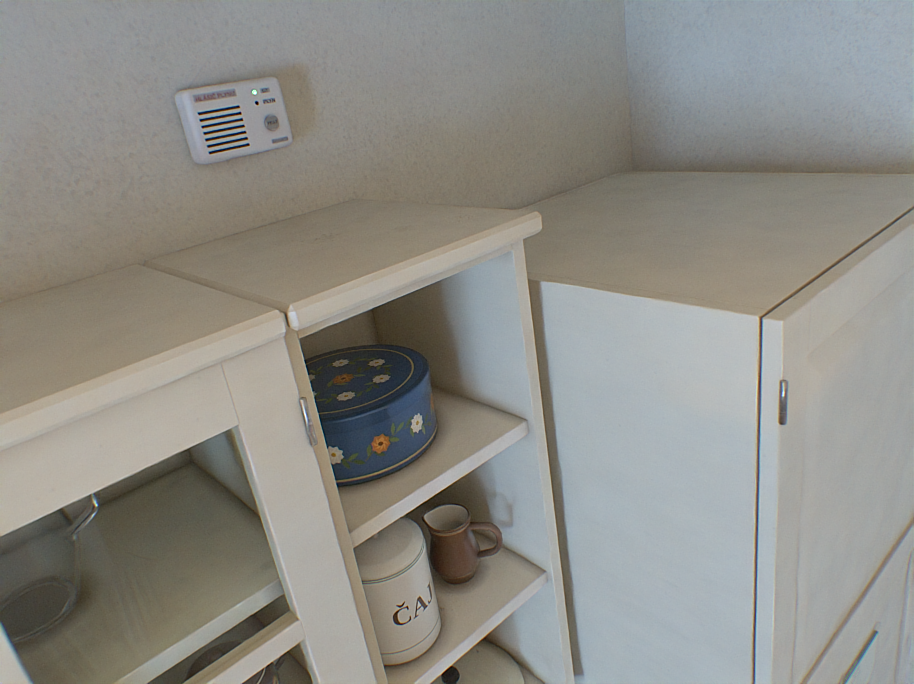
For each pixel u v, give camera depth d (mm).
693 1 1152
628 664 925
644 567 830
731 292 660
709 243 813
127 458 476
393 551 761
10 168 676
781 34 1071
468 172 1074
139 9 724
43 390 439
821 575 799
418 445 764
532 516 876
